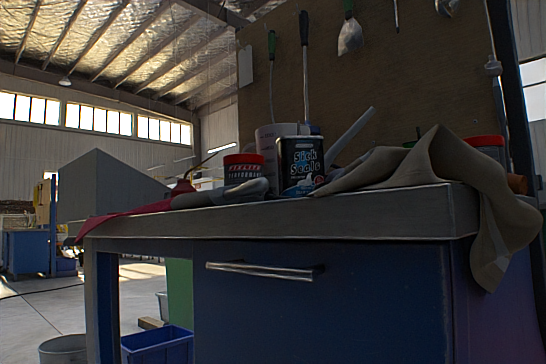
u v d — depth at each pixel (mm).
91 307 1167
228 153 19995
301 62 1092
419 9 822
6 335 2514
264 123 1202
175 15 12686
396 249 297
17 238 5275
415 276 284
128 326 2783
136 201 1112
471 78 733
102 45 14553
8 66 14911
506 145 647
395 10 815
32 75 15615
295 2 1124
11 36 13414
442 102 778
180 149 21417
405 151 300
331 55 1010
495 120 695
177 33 13586
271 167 624
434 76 793
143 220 563
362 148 920
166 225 508
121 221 628
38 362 1972
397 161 305
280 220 343
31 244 5417
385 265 304
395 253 298
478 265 283
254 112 1243
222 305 467
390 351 295
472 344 305
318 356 350
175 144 21206
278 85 1162
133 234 588
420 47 820
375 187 282
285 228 337
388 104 874
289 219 334
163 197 1070
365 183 305
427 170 247
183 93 19872
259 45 1242
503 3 713
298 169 512
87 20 12661
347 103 962
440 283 269
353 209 284
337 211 295
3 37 13489
